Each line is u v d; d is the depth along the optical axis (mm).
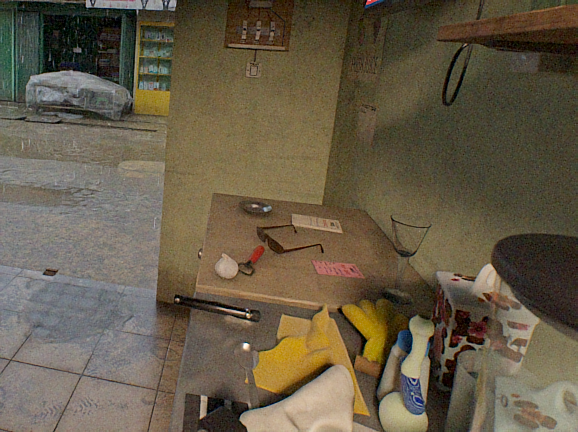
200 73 2106
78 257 2832
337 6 1930
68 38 12715
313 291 903
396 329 696
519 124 713
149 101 9734
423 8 1140
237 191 2183
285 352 691
